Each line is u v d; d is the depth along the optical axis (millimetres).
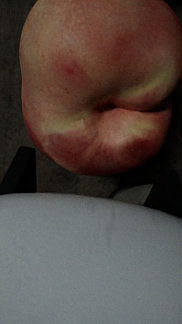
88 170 112
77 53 77
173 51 85
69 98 88
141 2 79
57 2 78
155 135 101
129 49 78
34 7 87
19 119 179
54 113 93
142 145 99
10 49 146
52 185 227
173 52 85
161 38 82
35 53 84
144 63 82
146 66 83
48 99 91
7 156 204
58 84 84
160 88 90
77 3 76
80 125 96
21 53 93
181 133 184
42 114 96
